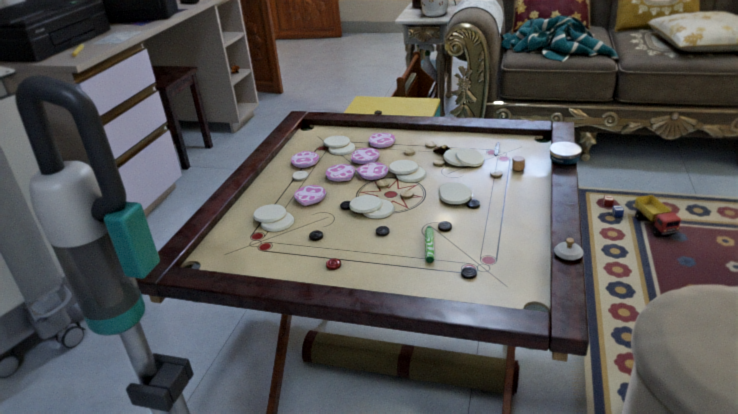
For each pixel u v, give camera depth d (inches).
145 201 97.78
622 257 81.86
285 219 51.26
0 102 58.98
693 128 97.28
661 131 98.51
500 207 51.02
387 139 63.16
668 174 100.80
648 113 97.96
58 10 85.43
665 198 94.03
